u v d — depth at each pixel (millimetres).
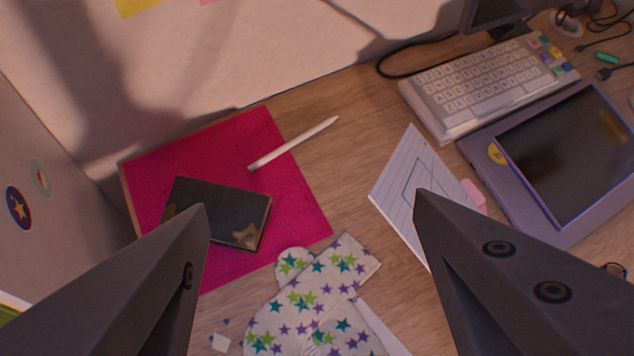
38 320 57
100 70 506
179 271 87
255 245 555
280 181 632
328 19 620
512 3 468
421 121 670
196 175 640
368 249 584
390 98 698
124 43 493
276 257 581
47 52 444
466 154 634
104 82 525
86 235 531
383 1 637
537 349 56
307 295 553
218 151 658
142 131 634
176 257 85
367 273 567
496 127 645
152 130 642
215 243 583
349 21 643
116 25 466
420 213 103
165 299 79
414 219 108
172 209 575
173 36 521
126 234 733
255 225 564
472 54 703
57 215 460
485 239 76
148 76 554
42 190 441
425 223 100
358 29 666
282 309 547
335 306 545
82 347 52
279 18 578
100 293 65
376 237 592
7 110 413
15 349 50
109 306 62
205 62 583
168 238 85
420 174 443
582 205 571
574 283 59
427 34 754
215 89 636
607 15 806
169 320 84
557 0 503
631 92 706
